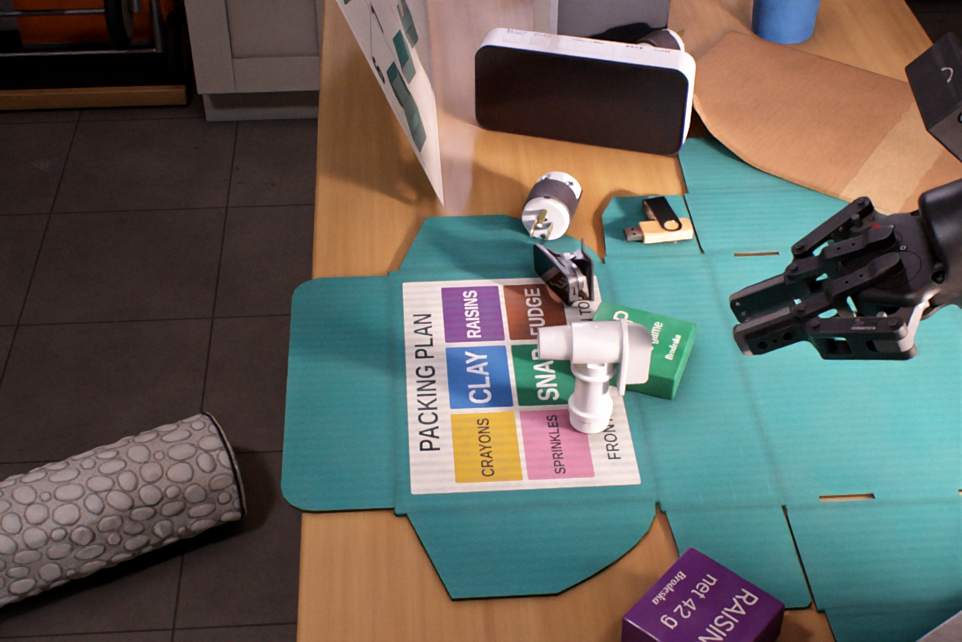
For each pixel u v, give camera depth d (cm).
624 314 97.0
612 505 85.7
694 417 91.8
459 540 83.5
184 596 175.7
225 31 244.5
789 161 114.9
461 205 111.2
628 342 86.8
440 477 87.5
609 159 116.5
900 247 81.2
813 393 93.7
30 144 257.6
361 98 124.1
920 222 81.8
